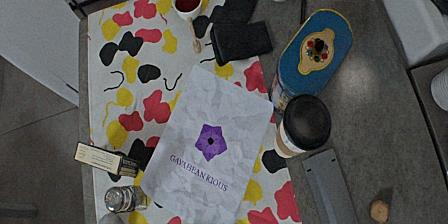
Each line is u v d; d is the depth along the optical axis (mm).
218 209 489
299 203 490
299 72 431
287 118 373
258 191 498
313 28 454
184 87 562
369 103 543
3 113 1549
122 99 560
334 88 554
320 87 422
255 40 574
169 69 577
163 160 519
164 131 535
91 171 518
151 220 488
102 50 598
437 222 465
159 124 542
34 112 1541
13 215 1166
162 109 551
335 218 456
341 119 534
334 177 476
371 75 561
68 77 1024
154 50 593
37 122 1521
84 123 548
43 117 1529
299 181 502
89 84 574
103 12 631
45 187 1403
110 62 588
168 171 512
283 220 482
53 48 880
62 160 1447
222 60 558
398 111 535
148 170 508
